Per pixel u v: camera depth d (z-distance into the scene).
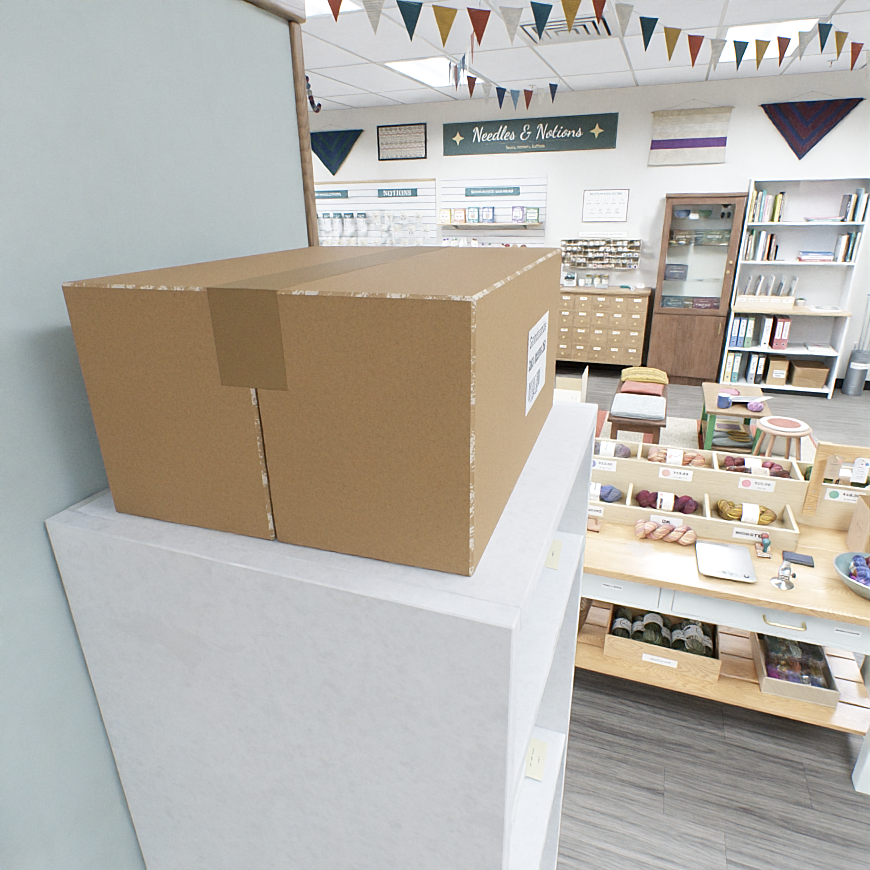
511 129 6.264
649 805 1.927
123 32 0.460
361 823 0.432
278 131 0.649
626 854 1.784
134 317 0.376
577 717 2.258
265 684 0.415
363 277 0.386
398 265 0.455
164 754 0.496
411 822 0.411
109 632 0.462
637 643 2.207
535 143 6.229
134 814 0.553
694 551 2.078
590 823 1.874
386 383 0.334
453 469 0.340
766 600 1.823
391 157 6.816
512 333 0.401
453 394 0.323
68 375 0.450
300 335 0.341
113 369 0.397
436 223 6.908
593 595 2.076
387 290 0.327
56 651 0.468
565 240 6.459
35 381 0.427
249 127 0.605
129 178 0.480
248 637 0.404
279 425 0.369
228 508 0.408
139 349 0.384
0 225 0.392
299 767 0.435
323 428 0.359
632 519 2.238
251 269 0.445
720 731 2.188
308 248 0.642
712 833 1.839
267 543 0.405
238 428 0.380
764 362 5.832
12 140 0.393
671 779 2.011
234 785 0.475
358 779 0.415
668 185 5.944
